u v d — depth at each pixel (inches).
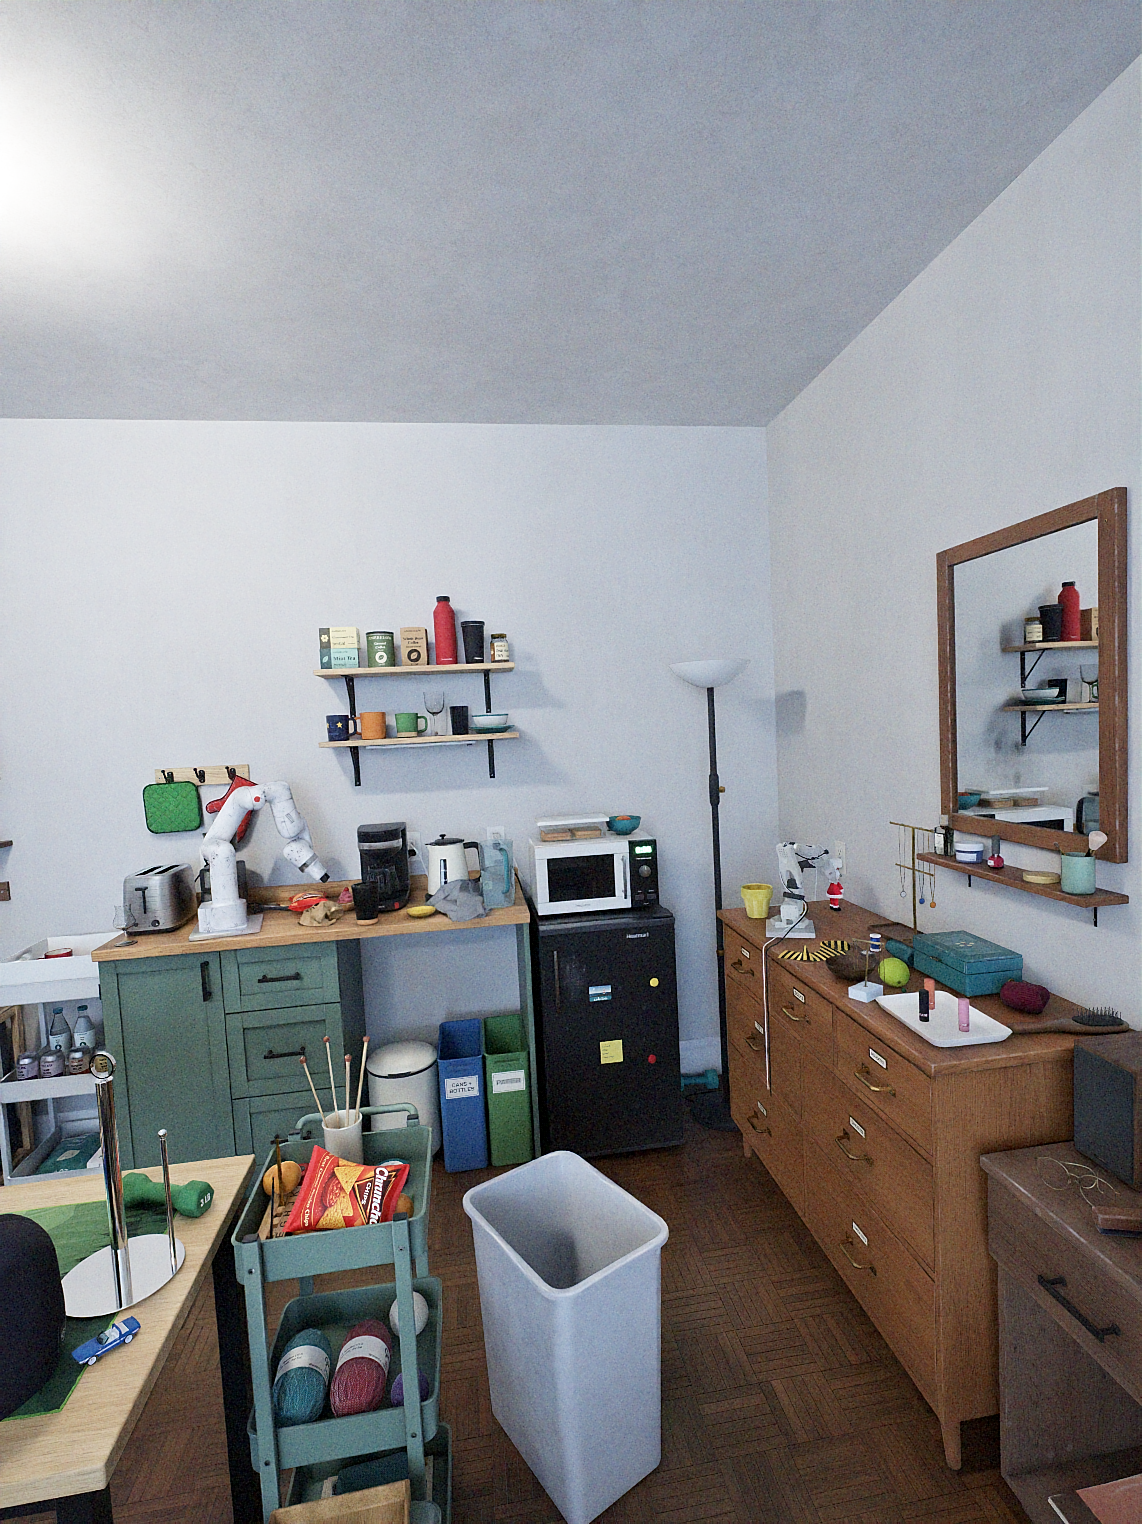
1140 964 58.58
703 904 124.05
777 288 81.75
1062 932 66.17
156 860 110.56
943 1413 57.07
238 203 64.69
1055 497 64.11
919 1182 58.35
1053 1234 47.91
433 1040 118.39
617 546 118.51
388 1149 56.77
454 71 52.75
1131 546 57.21
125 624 108.13
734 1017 98.60
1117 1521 50.90
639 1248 57.22
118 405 102.05
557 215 68.24
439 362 94.51
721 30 50.61
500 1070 101.45
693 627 121.16
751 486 121.34
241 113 55.40
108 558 107.30
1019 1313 54.25
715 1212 90.63
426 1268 57.94
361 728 109.44
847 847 103.01
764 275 79.20
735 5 48.87
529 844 112.15
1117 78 56.07
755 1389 66.64
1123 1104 49.20
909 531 84.84
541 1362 56.32
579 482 117.03
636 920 101.02
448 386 101.27
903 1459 59.79
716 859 110.27
